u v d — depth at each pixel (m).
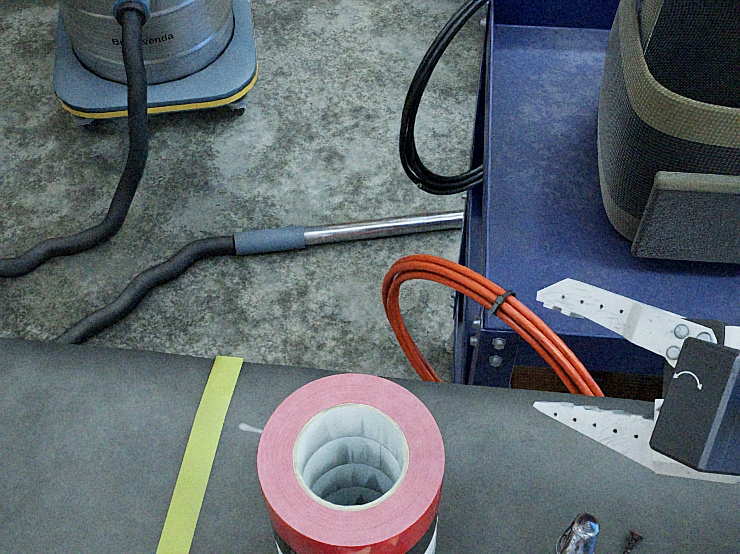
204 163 1.762
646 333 0.407
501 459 0.585
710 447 0.312
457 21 0.949
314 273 1.611
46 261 1.631
